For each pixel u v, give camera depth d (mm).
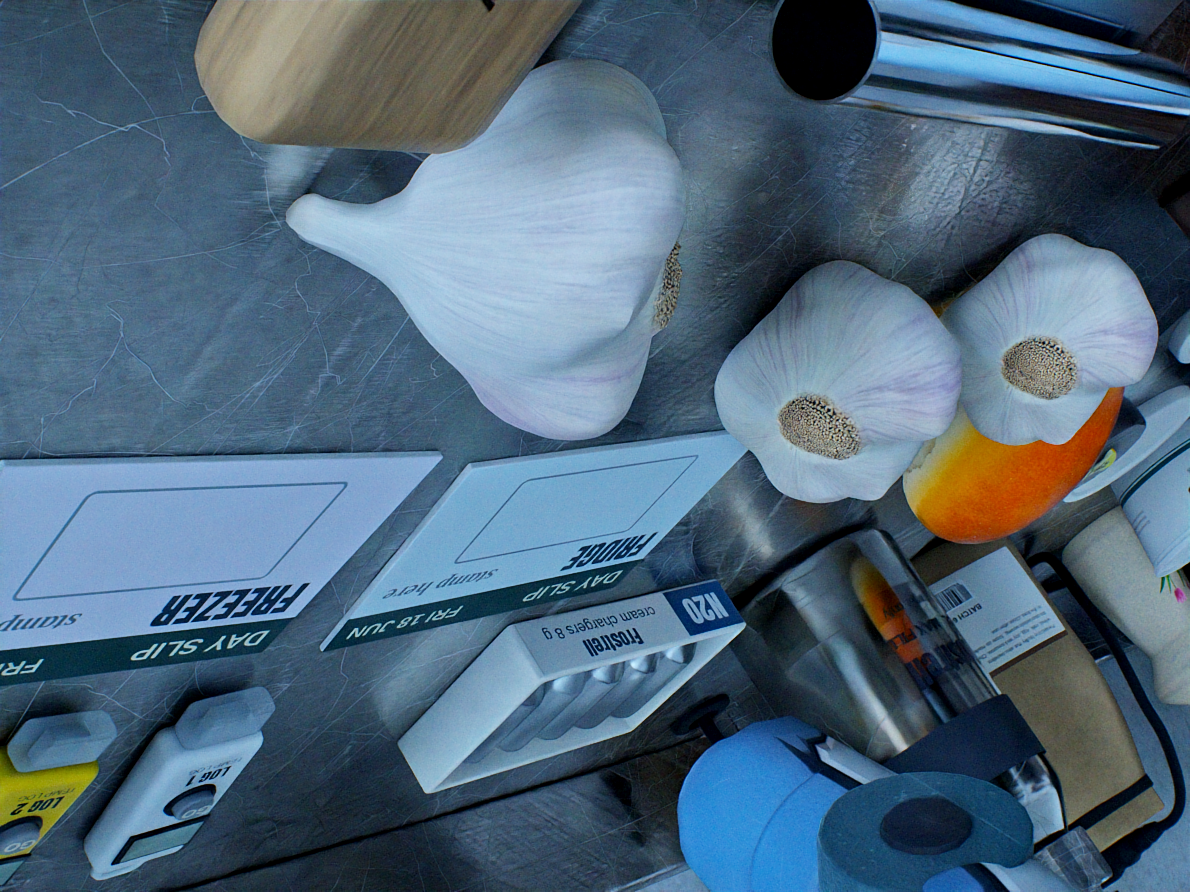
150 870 556
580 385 289
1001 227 482
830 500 441
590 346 277
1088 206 507
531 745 615
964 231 469
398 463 393
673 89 325
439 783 569
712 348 442
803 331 412
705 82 329
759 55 331
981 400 498
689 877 800
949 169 428
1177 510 948
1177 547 946
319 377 345
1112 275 466
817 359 411
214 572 388
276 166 278
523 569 497
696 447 490
